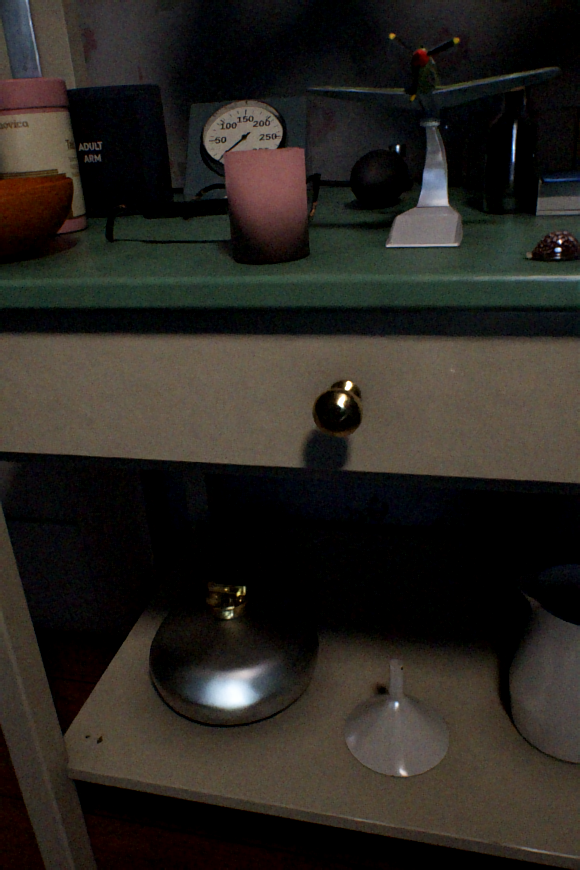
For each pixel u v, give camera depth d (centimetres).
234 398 48.2
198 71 94.9
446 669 84.5
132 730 79.1
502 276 39.1
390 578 101.4
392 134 92.4
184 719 80.1
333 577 102.5
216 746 76.4
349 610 95.6
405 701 74.0
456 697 80.4
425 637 89.8
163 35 94.1
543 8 82.7
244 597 81.0
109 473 111.1
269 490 119.9
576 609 76.3
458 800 68.6
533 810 67.1
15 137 60.5
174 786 72.2
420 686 82.3
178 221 67.8
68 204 53.1
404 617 93.5
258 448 49.4
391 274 40.7
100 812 94.5
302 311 44.6
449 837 65.5
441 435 45.7
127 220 71.1
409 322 43.1
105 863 87.9
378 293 41.1
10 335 50.5
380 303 41.3
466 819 66.7
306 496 118.6
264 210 44.1
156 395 49.6
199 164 74.0
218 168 72.4
